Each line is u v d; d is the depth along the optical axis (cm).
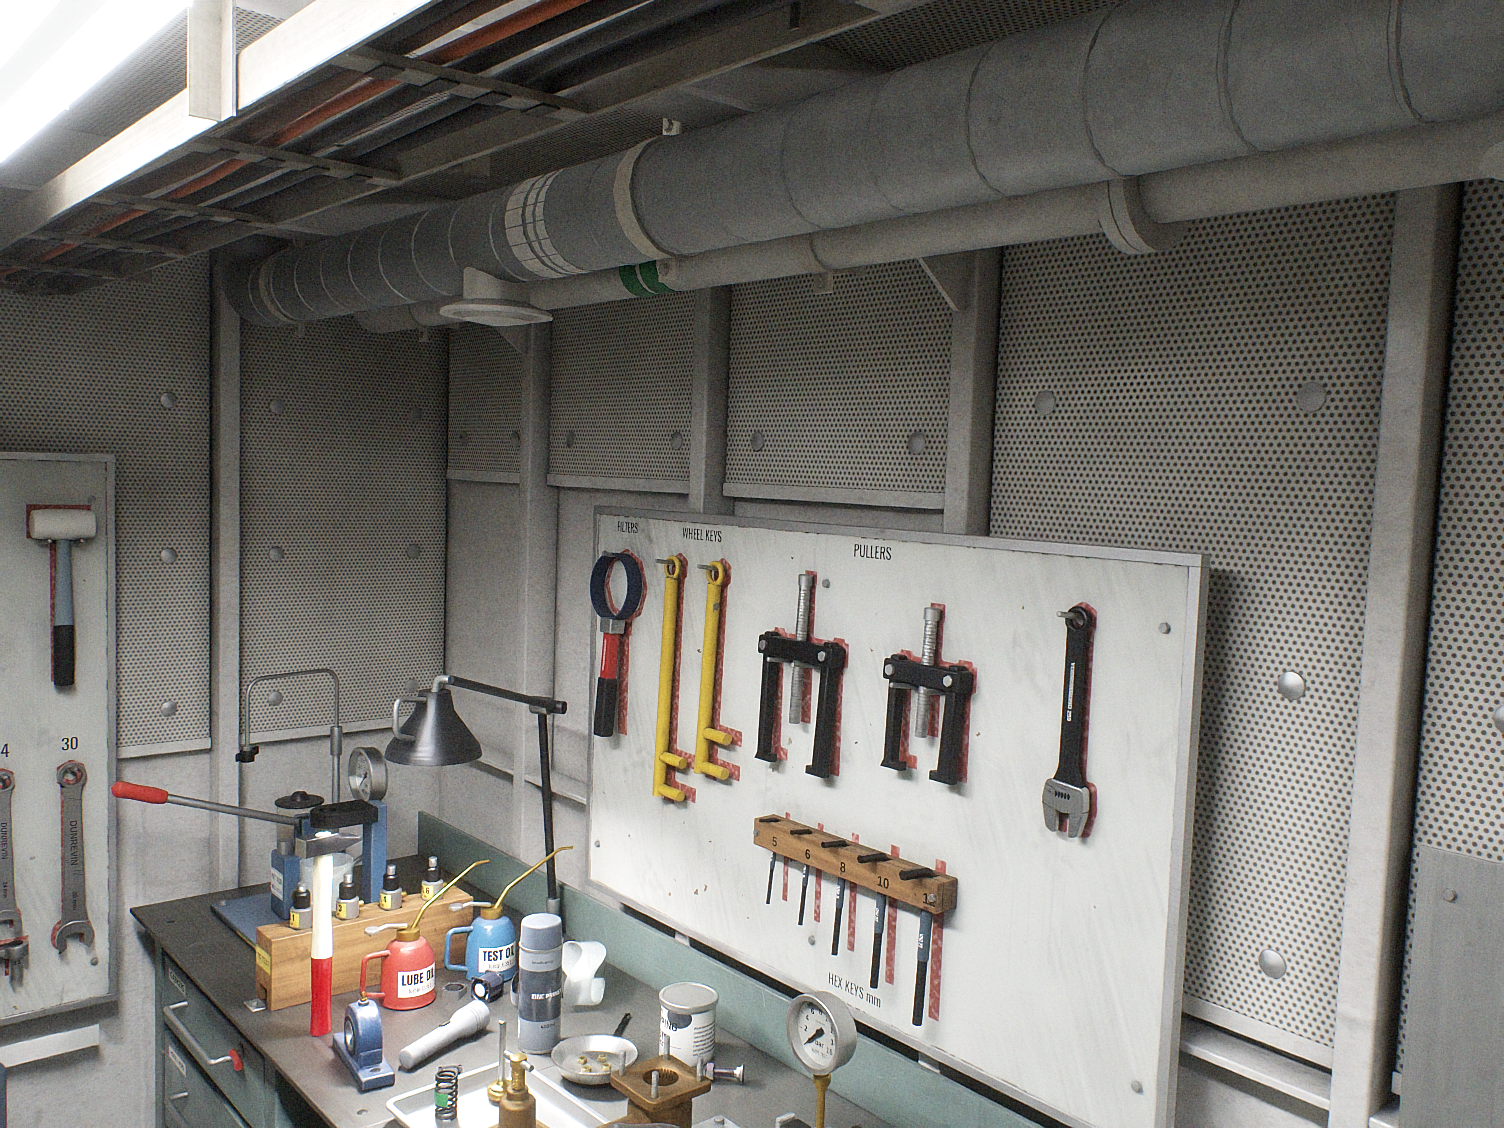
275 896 238.8
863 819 172.4
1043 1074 150.3
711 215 126.4
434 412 281.3
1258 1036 137.0
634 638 213.0
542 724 224.6
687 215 128.9
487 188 219.8
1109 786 142.3
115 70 158.4
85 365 234.6
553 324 244.1
